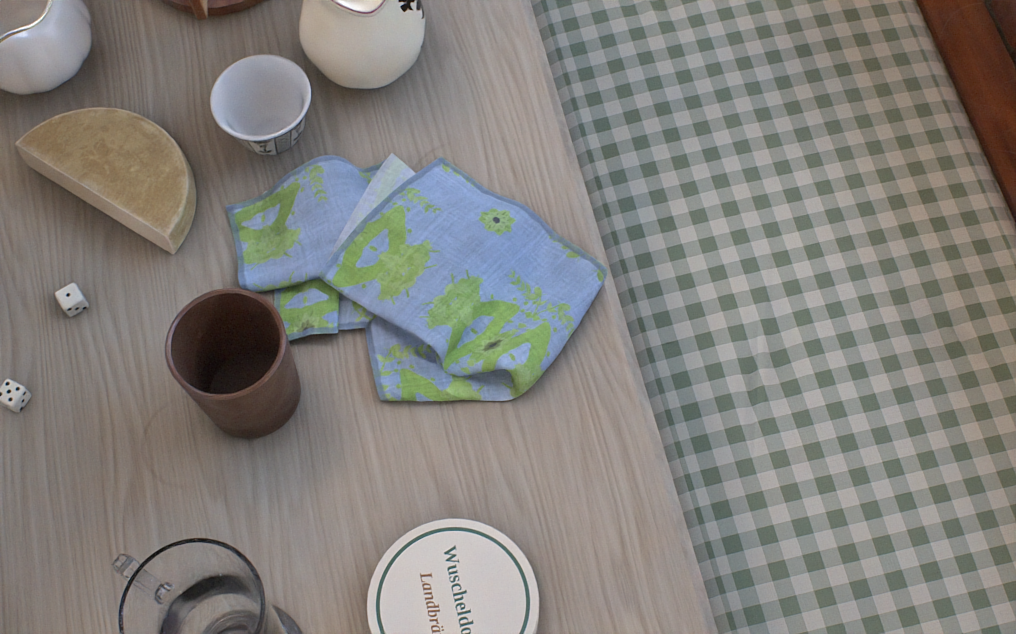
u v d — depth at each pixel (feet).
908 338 3.912
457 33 3.348
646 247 4.074
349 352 3.000
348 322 3.016
